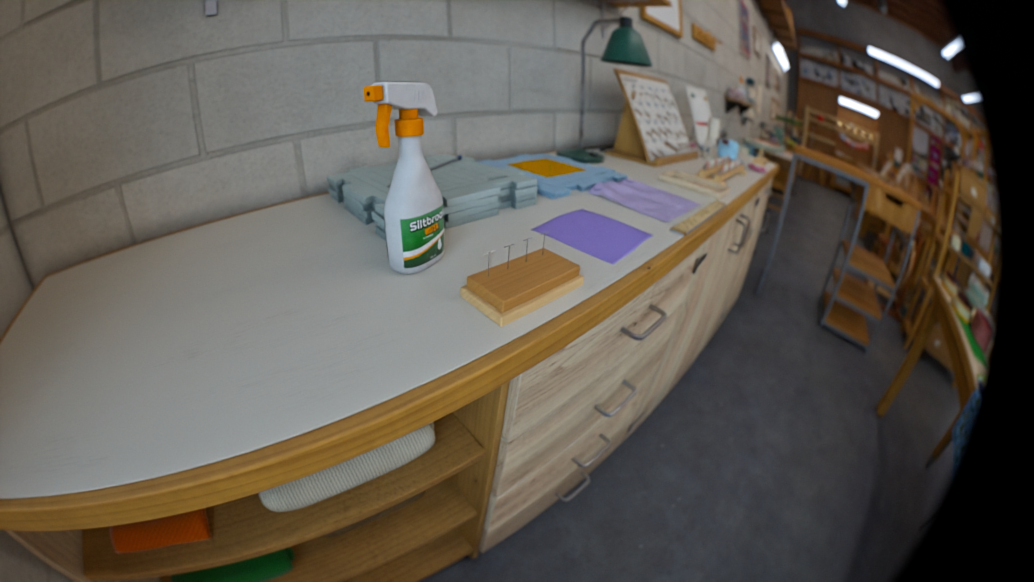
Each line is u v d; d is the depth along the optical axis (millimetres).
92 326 338
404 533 560
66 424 194
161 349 311
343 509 401
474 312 364
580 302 368
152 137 553
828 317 1216
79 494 138
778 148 1935
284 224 624
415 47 772
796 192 3863
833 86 3632
